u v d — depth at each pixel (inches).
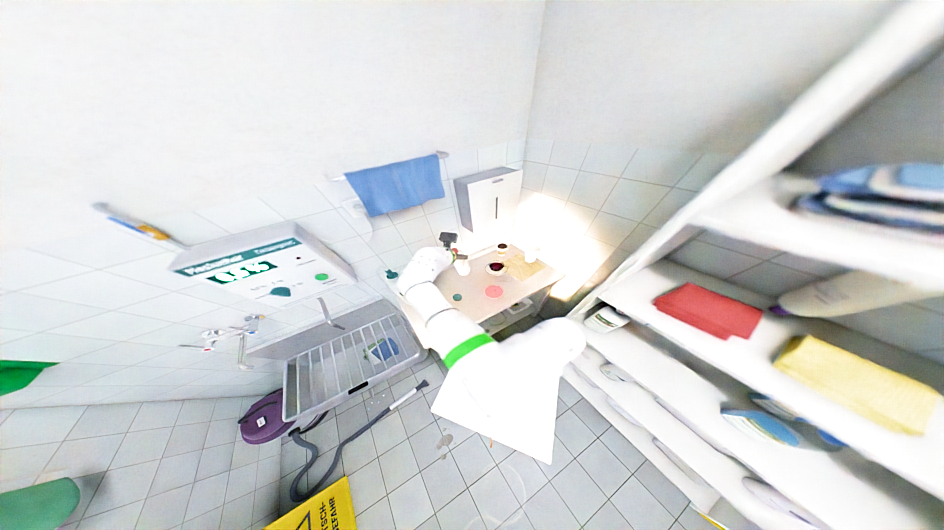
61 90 12.31
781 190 12.78
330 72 16.84
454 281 44.19
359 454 45.74
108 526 25.39
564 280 45.41
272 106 16.73
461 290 41.93
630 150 21.67
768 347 16.36
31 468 23.77
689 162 18.69
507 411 12.24
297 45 15.09
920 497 17.30
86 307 20.92
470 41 19.57
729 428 21.71
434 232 37.14
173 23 12.39
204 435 38.16
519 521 36.49
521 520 36.55
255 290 23.77
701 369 26.20
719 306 18.34
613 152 23.04
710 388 24.56
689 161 18.65
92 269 18.97
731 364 15.70
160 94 13.95
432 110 22.40
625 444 42.79
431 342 33.57
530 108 27.77
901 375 13.63
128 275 20.59
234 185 19.28
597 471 40.22
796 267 17.35
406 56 18.26
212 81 14.53
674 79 16.54
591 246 33.60
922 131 10.96
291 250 22.20
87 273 19.01
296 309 35.19
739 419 20.82
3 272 16.56
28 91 11.89
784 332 17.13
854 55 6.26
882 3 10.05
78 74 12.19
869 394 13.05
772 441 19.23
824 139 13.17
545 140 28.80
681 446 29.98
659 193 21.91
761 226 10.23
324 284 28.14
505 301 38.62
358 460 44.97
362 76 17.89
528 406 29.83
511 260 47.73
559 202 33.42
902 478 18.14
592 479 39.48
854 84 6.56
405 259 38.93
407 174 22.99
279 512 40.16
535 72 24.55
